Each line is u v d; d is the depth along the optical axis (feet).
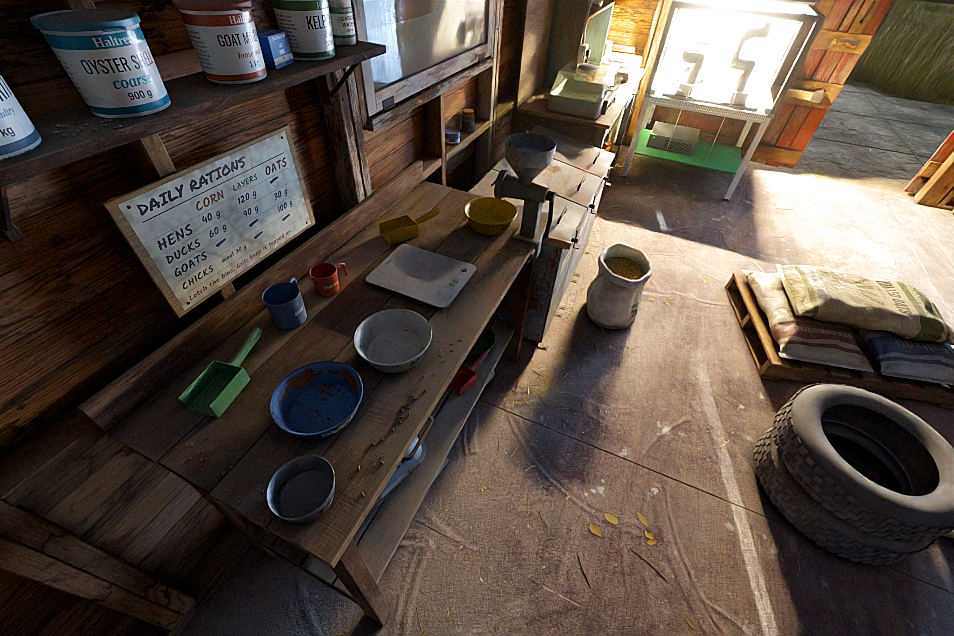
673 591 4.797
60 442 2.798
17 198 2.378
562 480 5.699
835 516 4.908
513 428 6.251
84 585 3.201
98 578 3.304
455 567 4.882
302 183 3.892
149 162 2.694
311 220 4.158
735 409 6.667
